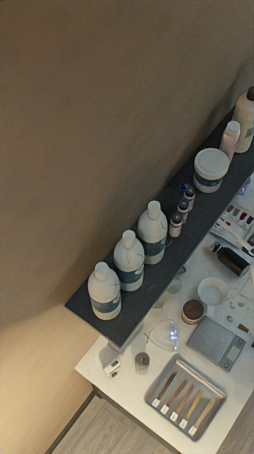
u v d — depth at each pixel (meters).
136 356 1.686
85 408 2.478
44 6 0.584
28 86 0.645
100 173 1.010
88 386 2.271
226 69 1.351
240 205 2.150
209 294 1.952
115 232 1.317
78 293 1.303
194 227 1.407
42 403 1.691
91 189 1.016
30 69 0.629
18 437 1.671
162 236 1.209
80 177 0.939
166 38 0.918
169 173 1.443
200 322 1.876
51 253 1.024
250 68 1.566
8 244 0.842
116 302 1.176
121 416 2.461
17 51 0.588
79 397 2.232
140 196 1.328
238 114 1.408
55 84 0.695
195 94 1.244
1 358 1.115
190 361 1.818
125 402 1.743
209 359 1.808
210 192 1.465
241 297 1.949
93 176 0.988
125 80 0.872
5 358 1.137
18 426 1.588
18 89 0.631
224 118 1.624
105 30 0.726
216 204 1.448
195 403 1.735
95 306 1.188
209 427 1.699
